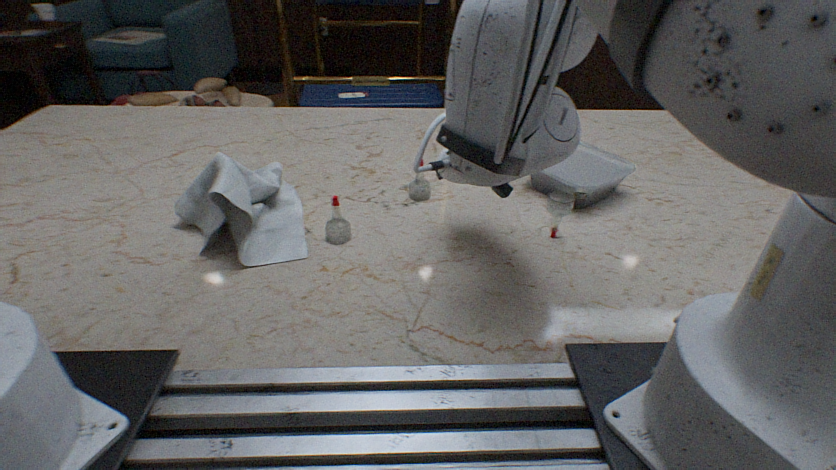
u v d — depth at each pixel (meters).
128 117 0.868
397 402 0.324
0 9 2.477
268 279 0.492
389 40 3.174
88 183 0.656
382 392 0.339
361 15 3.076
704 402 0.242
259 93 3.279
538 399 0.329
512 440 0.302
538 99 0.402
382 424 0.326
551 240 0.564
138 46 2.618
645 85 0.161
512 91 0.277
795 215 0.211
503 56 0.337
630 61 0.153
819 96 0.110
